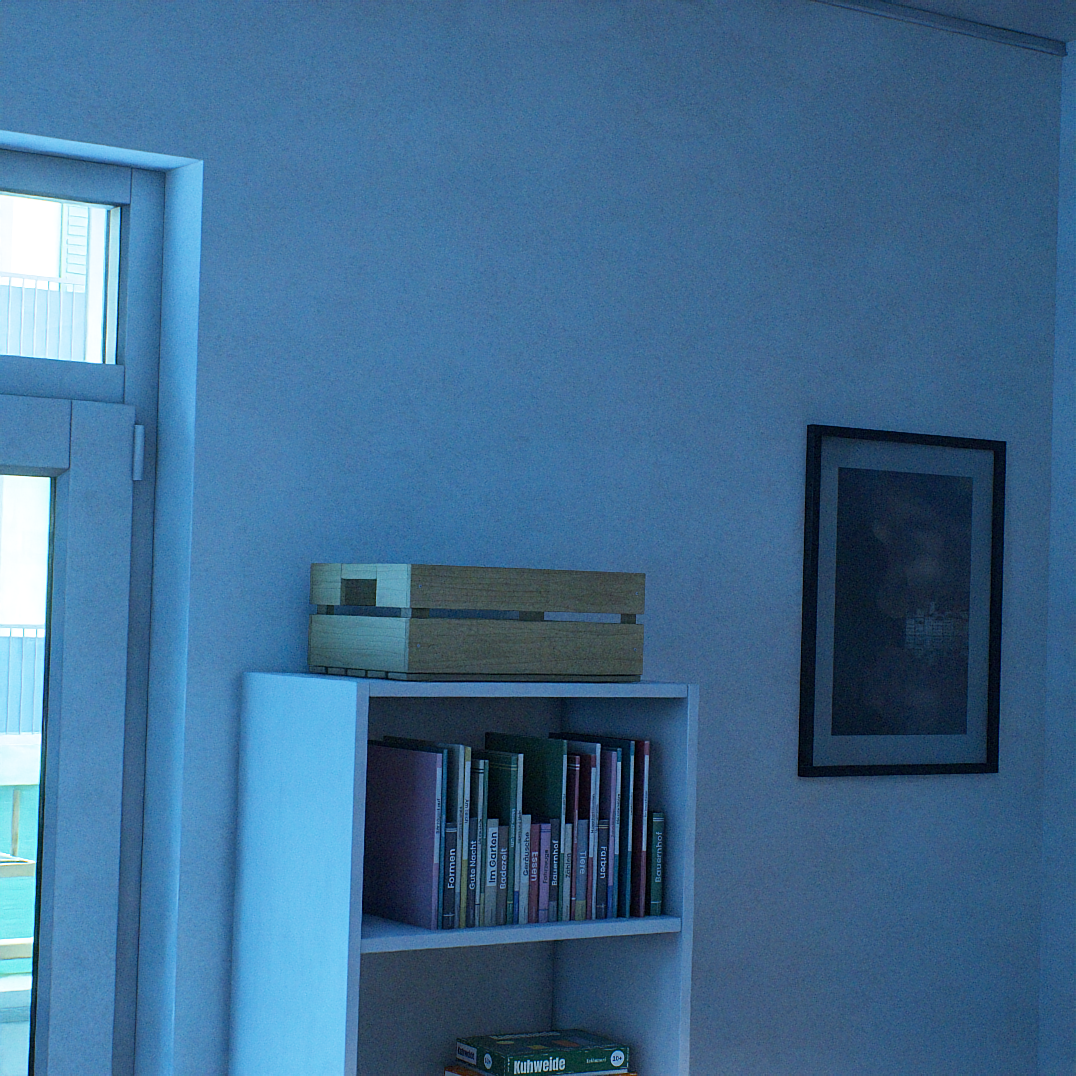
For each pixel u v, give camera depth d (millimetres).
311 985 3163
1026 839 4297
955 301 4201
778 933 3959
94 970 3364
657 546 3817
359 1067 3470
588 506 3738
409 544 3548
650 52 3813
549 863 3314
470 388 3612
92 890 3362
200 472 3350
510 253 3655
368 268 3509
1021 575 4293
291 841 3226
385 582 3222
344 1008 3089
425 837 3227
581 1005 3603
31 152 3336
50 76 3224
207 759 3354
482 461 3624
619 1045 3445
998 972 4254
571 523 3719
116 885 3384
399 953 3510
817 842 4010
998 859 4256
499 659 3250
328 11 3473
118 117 3281
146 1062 3388
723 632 3895
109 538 3379
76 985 3348
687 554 3852
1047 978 4299
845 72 4054
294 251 3438
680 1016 3403
